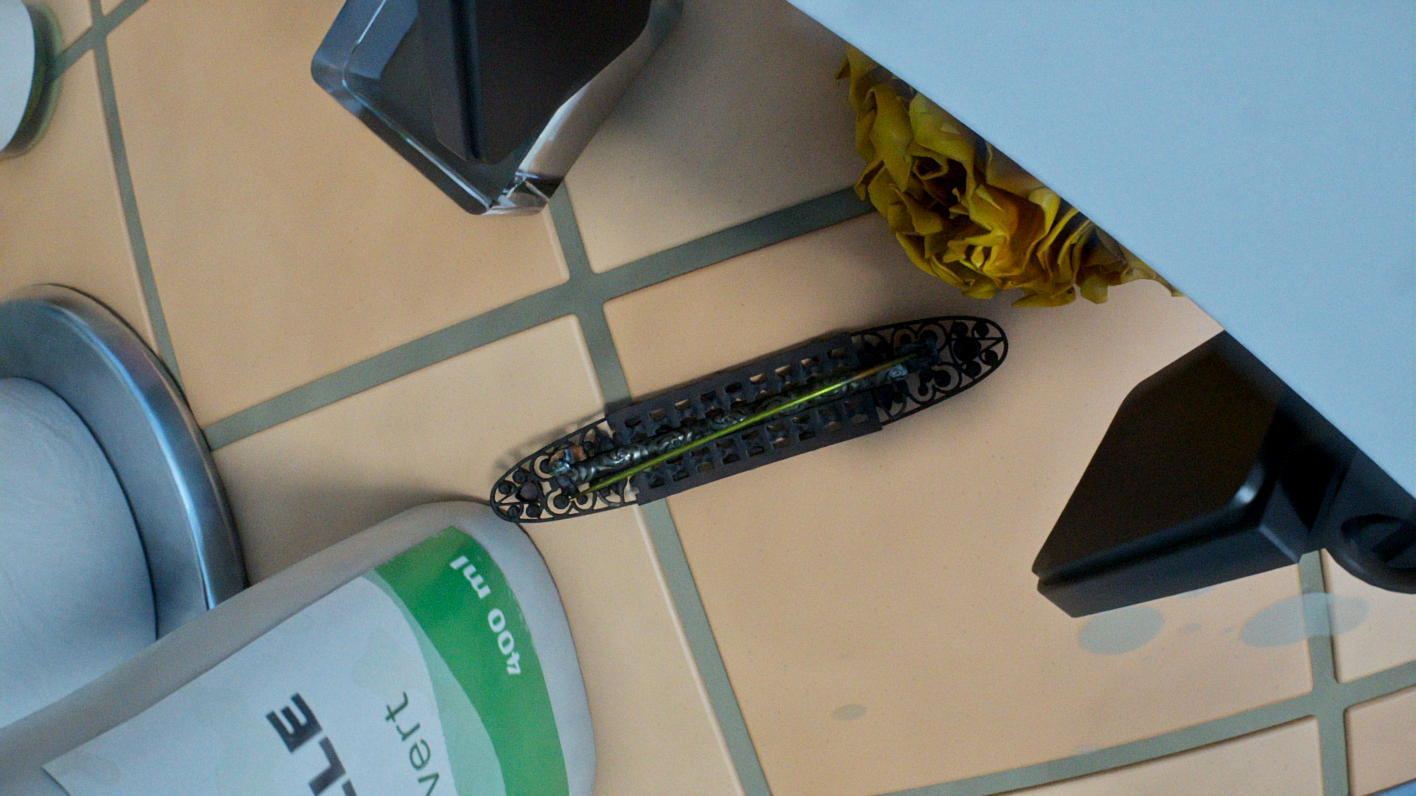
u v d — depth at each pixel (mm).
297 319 185
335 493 190
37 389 190
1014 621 161
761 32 153
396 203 174
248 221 184
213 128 183
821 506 165
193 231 189
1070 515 102
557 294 171
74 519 175
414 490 185
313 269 182
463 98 91
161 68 184
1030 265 126
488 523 171
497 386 176
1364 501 59
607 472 165
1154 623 154
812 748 174
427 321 177
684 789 183
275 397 192
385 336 180
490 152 101
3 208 206
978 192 120
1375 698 148
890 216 134
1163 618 154
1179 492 79
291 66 175
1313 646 150
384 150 173
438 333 179
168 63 183
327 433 188
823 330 159
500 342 175
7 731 83
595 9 98
